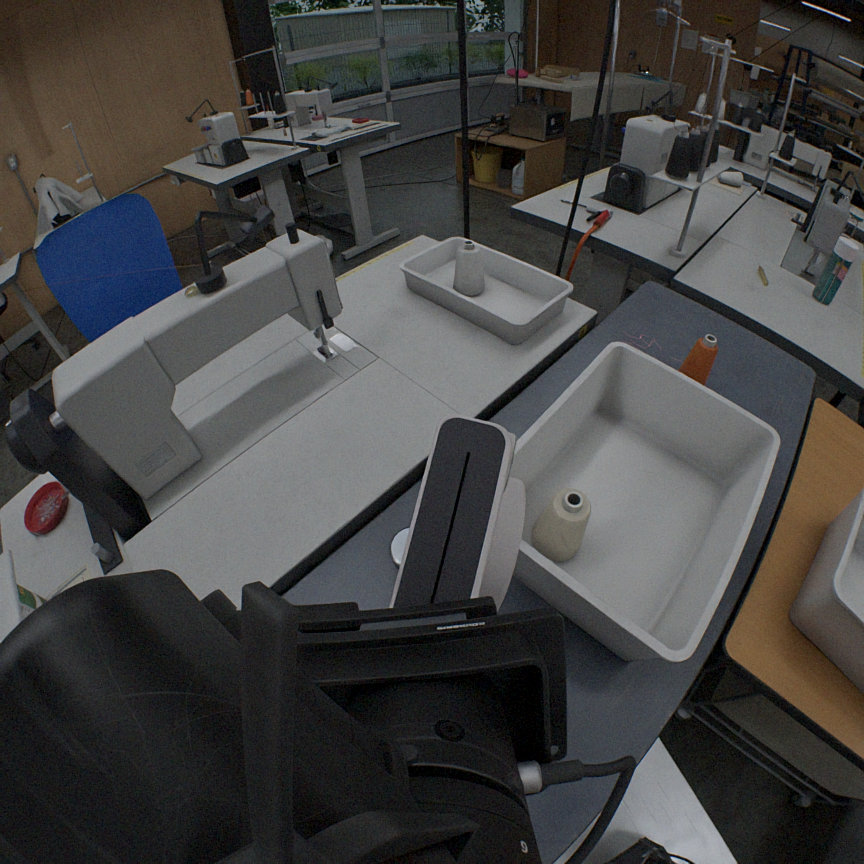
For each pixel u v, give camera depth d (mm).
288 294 592
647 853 354
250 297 548
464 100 772
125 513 537
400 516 572
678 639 347
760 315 790
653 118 1032
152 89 2313
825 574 383
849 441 582
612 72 2042
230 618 62
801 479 549
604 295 1210
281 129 2360
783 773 726
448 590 182
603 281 1181
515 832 66
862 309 818
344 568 528
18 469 1617
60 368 446
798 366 711
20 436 386
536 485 583
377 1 2946
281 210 2042
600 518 544
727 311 823
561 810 330
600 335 788
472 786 75
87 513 565
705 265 926
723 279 884
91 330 1138
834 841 509
